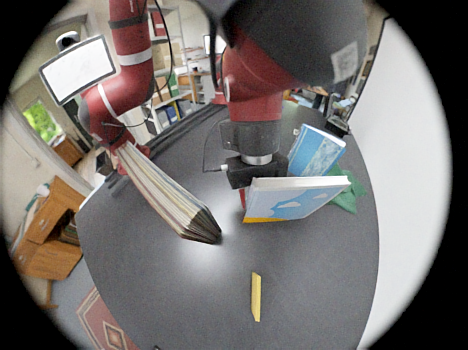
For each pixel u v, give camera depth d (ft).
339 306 0.401
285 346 0.294
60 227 1.894
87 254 0.781
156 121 3.538
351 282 0.508
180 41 7.417
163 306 0.598
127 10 0.241
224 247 0.974
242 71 0.261
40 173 1.282
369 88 1.335
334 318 0.339
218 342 0.396
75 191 2.513
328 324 0.321
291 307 0.543
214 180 1.471
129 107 0.990
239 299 0.661
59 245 1.491
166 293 0.685
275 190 0.579
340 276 0.594
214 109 2.935
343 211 1.020
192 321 0.529
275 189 0.571
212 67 0.208
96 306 1.258
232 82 0.337
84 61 0.472
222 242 1.006
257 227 1.074
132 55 0.582
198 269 0.848
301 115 2.648
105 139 1.056
